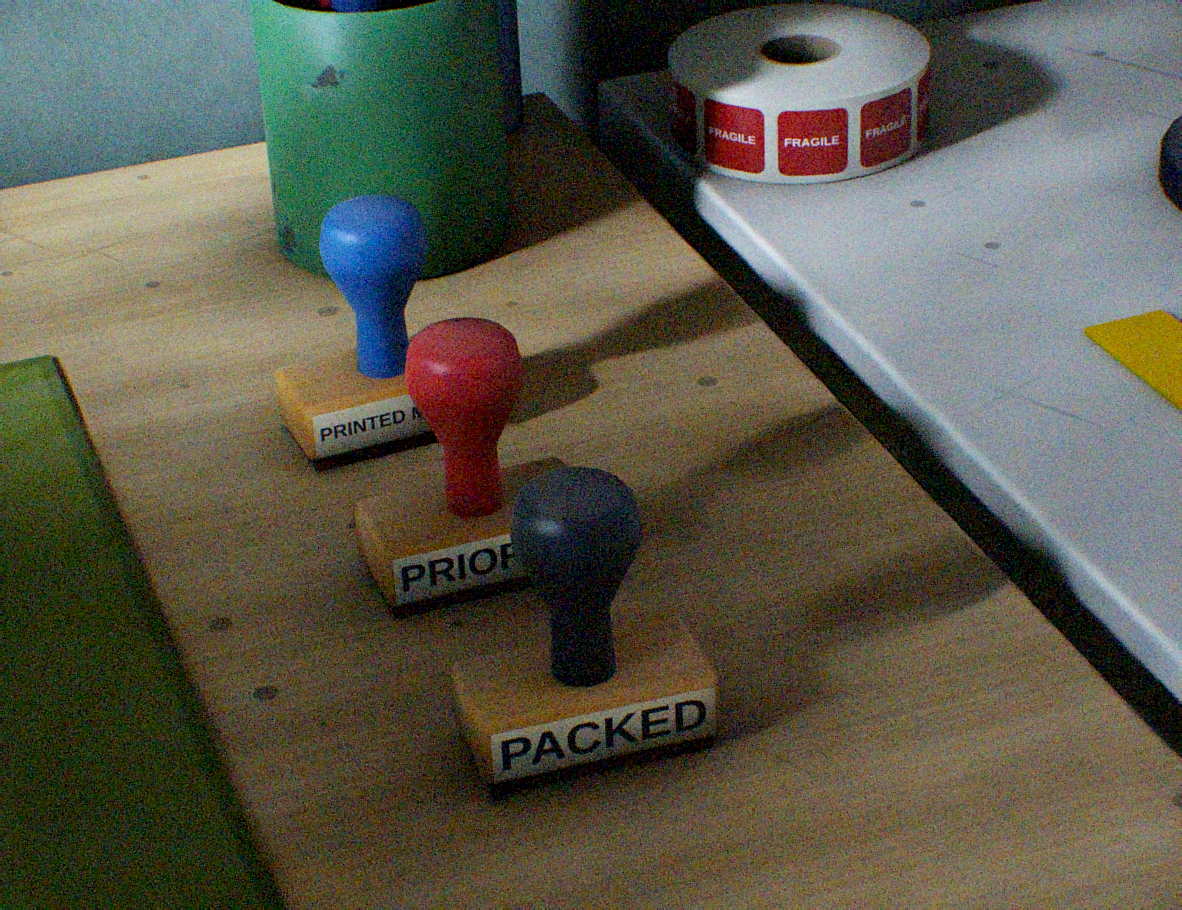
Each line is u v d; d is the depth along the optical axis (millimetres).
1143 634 692
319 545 742
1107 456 764
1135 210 904
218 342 850
